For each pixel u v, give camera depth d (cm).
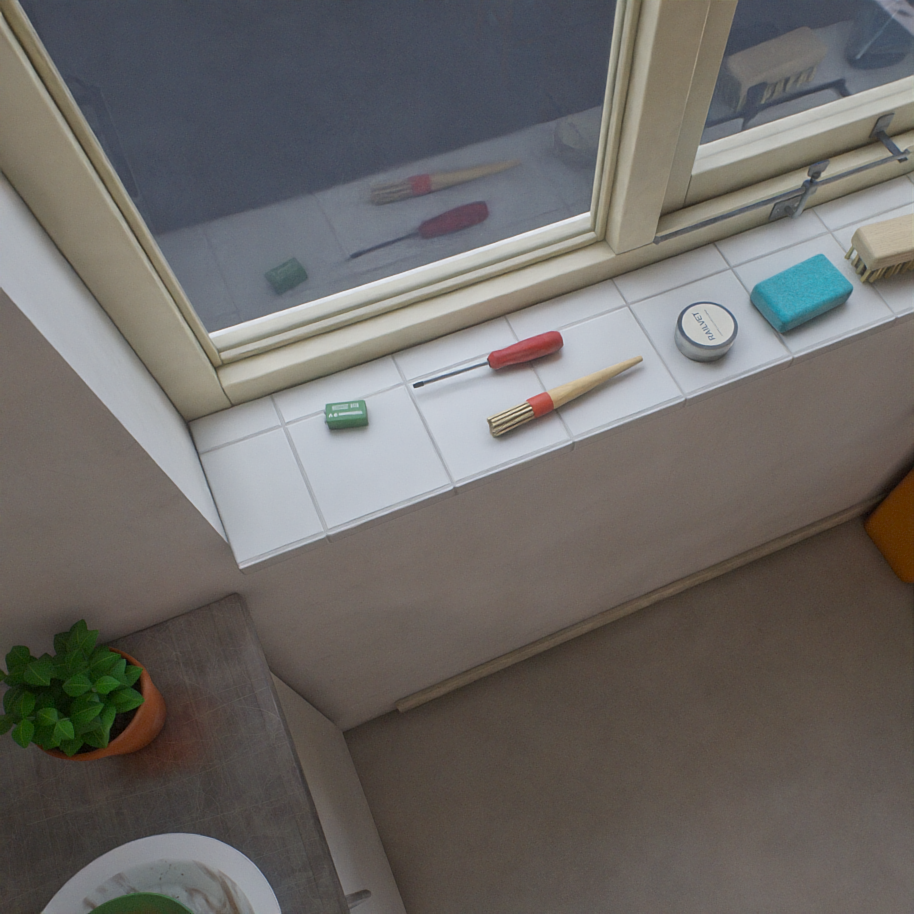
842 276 94.5
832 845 169.0
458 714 177.4
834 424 132.0
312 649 120.5
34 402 54.6
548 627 171.5
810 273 94.6
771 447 128.7
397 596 116.0
